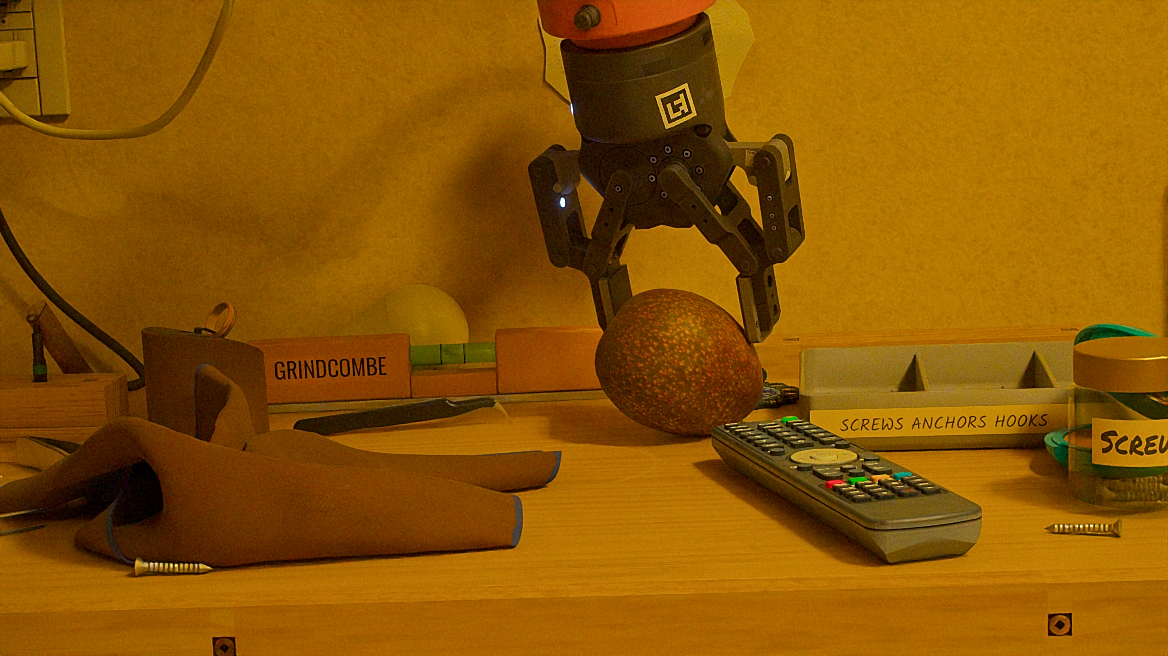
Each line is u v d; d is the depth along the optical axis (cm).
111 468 103.7
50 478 106.6
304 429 125.8
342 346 132.3
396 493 100.7
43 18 141.7
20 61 140.8
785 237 117.0
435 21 141.1
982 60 139.7
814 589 93.3
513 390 132.7
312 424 125.8
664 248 142.6
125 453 101.4
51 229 144.4
